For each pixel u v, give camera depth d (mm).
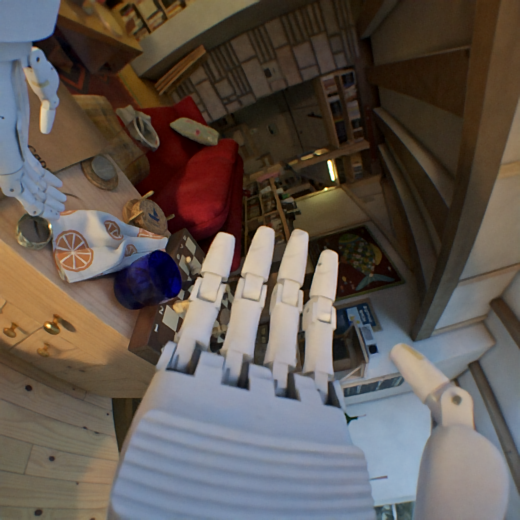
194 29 1298
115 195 370
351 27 1459
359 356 1606
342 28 1493
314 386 83
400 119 1507
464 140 456
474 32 218
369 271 2156
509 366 982
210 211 668
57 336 375
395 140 1485
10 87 59
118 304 337
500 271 829
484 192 534
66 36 755
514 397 923
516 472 770
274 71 2124
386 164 2283
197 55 1721
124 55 1120
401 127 1461
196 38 1409
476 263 837
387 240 2290
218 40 1671
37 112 200
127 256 341
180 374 68
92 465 704
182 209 665
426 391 60
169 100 2384
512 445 880
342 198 3229
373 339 1443
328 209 3206
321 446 54
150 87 1911
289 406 68
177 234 512
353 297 2097
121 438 884
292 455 50
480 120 356
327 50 1751
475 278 908
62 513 504
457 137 641
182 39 1377
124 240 325
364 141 2718
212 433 51
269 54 1908
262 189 3074
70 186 272
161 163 1084
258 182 3336
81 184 293
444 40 437
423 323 1315
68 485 577
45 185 165
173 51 1482
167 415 51
